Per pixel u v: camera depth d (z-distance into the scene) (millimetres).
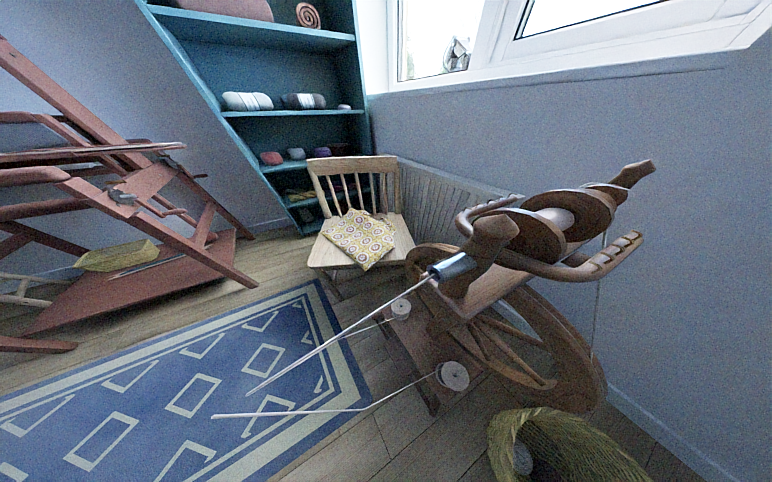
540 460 465
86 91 669
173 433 536
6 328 808
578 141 369
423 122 684
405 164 778
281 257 1175
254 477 470
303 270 1078
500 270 168
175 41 614
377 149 1079
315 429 539
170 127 826
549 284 574
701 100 251
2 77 585
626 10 361
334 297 921
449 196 642
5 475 477
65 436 533
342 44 753
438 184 660
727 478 421
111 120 740
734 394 358
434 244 376
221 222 1237
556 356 228
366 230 660
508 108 441
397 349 669
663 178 307
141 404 590
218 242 1071
